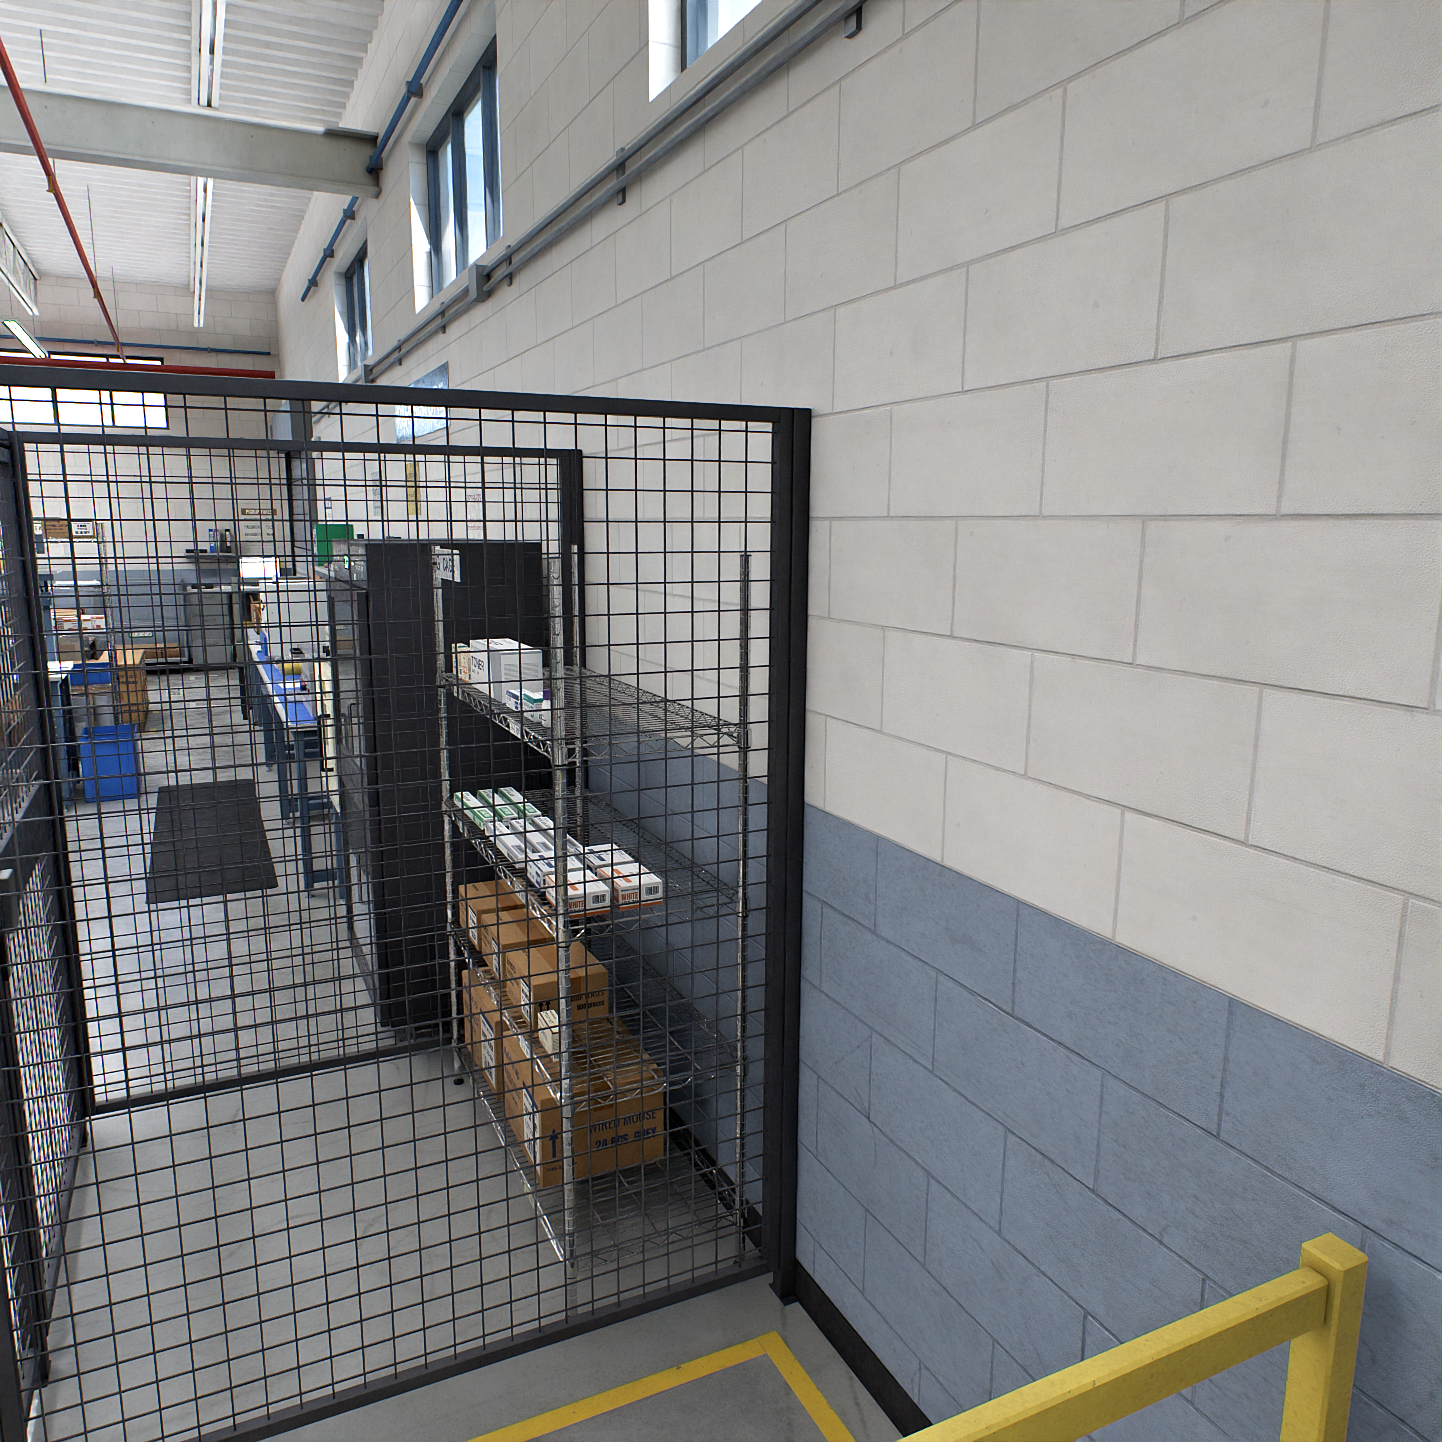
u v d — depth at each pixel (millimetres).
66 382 1671
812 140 2148
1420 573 1147
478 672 2997
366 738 3561
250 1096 3486
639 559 3147
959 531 1829
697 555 2784
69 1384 2322
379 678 3547
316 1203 2941
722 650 2693
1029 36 1598
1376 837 1212
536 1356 2404
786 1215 2543
